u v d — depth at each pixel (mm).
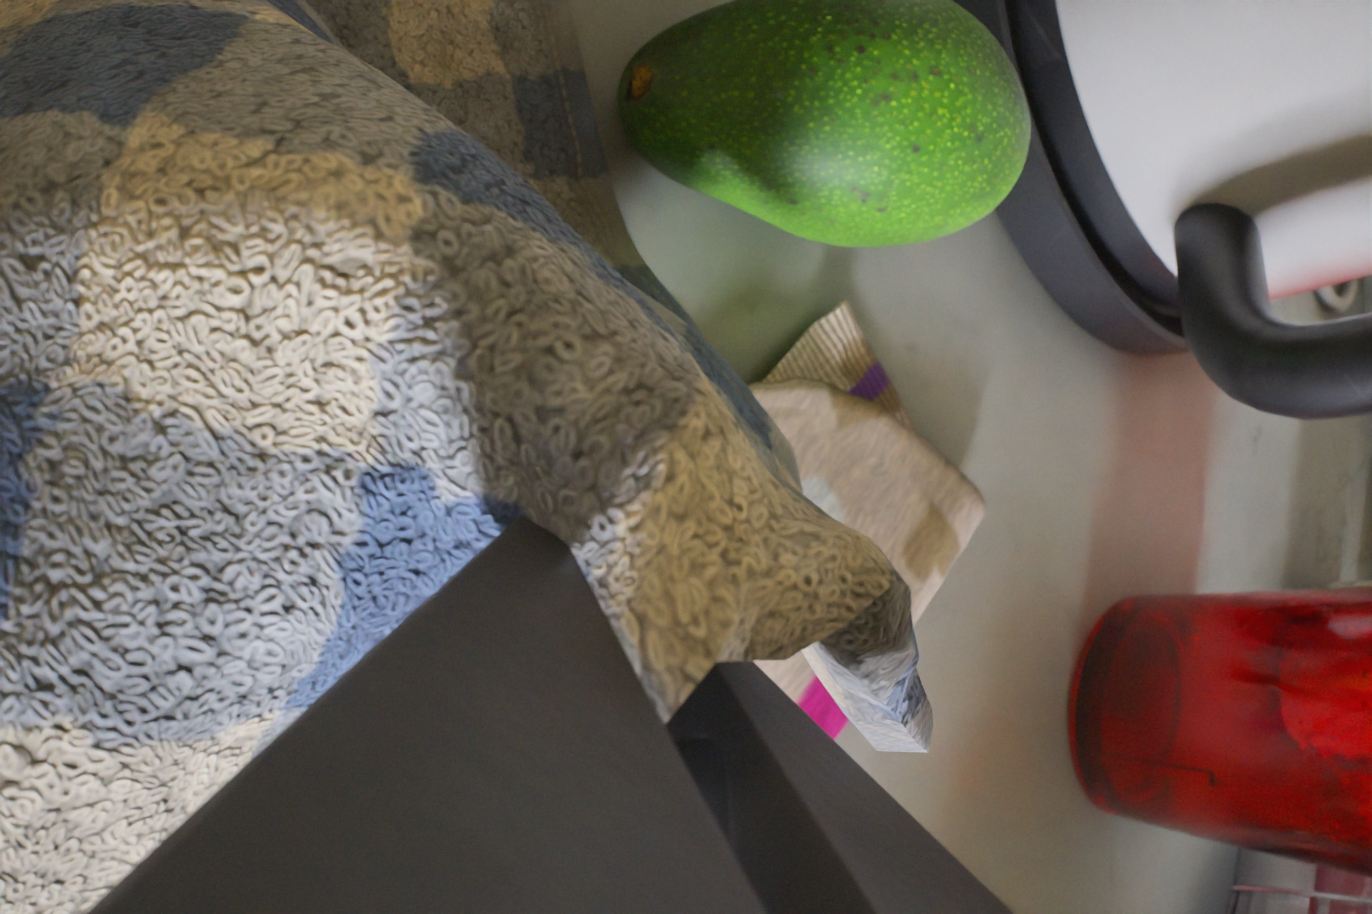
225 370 70
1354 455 454
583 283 74
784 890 59
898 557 245
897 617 81
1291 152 238
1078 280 292
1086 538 311
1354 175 233
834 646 81
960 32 197
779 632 69
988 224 291
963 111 196
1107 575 317
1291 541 403
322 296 71
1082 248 281
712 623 63
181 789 73
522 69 203
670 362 73
